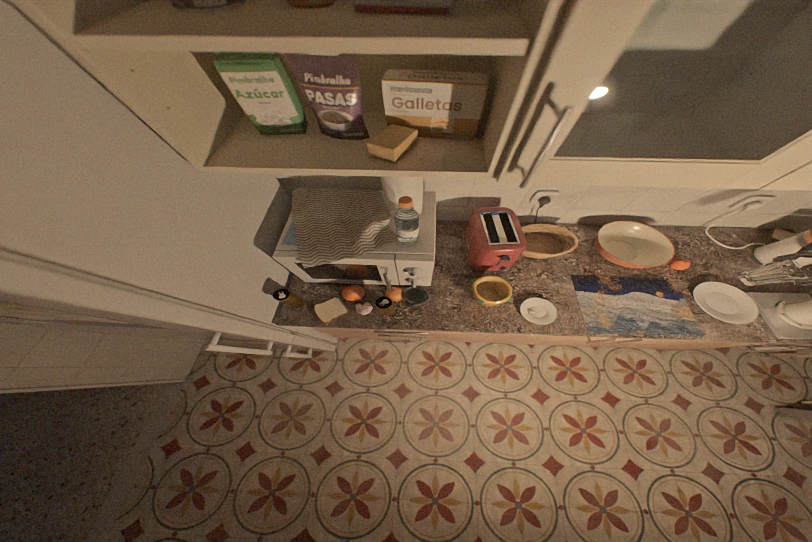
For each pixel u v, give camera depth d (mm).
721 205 1007
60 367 1039
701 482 1338
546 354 1686
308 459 1395
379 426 1475
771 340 874
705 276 1008
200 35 328
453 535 1237
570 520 1263
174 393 1569
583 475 1355
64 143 372
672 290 975
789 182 494
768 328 896
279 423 1484
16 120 328
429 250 765
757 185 505
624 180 506
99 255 419
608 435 1448
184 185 561
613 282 994
